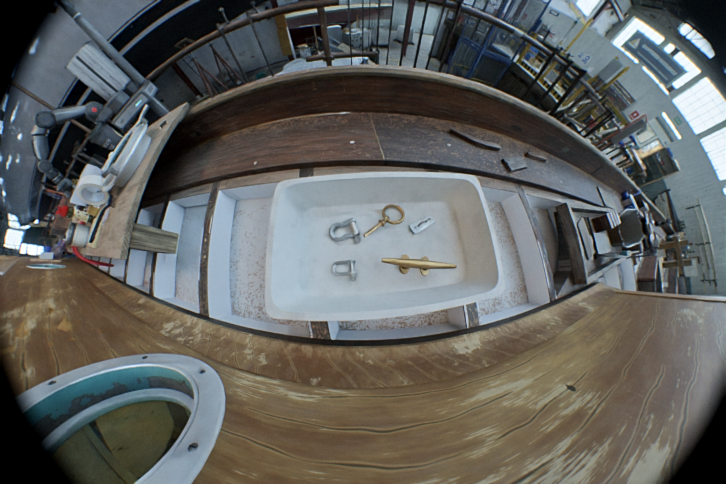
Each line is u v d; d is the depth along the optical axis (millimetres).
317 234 322
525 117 329
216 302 295
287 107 375
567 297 260
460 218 330
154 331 137
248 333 224
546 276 301
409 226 327
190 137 362
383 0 2998
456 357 191
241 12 1323
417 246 319
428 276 302
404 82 320
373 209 341
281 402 114
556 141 361
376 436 84
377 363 198
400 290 293
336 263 297
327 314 208
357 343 250
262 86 288
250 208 433
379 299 258
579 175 414
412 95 356
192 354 137
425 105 383
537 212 455
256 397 111
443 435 76
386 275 302
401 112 416
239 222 418
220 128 379
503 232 426
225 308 320
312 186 281
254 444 56
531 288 352
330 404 124
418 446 70
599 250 289
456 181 289
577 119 1623
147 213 378
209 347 165
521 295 367
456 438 70
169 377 85
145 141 195
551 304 259
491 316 335
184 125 307
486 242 259
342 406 122
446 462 50
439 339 234
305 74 285
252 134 399
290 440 71
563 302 235
